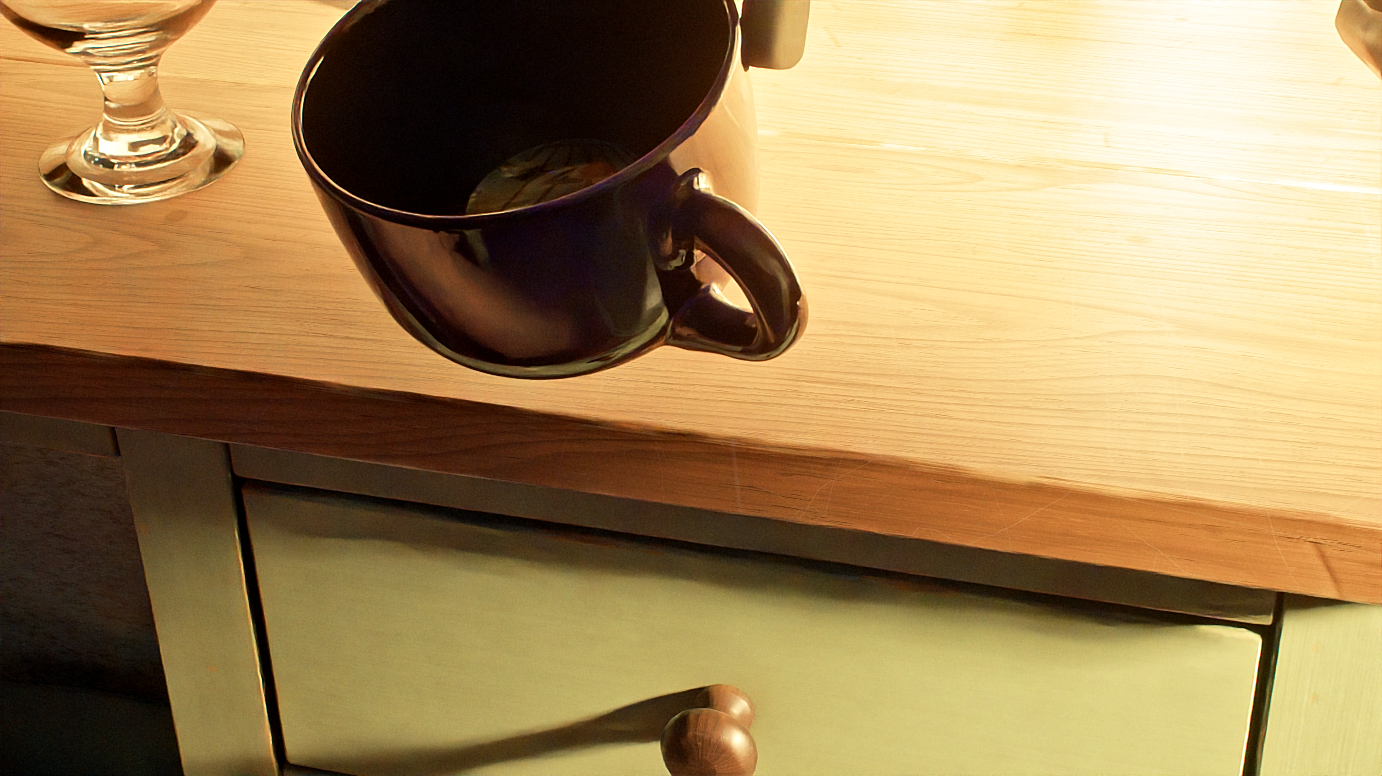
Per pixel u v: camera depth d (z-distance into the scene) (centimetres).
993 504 61.0
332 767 76.9
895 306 68.2
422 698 73.9
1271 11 86.8
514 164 64.6
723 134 55.3
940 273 69.9
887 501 61.9
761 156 77.2
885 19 87.1
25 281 70.8
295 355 66.6
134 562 155.8
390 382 65.2
